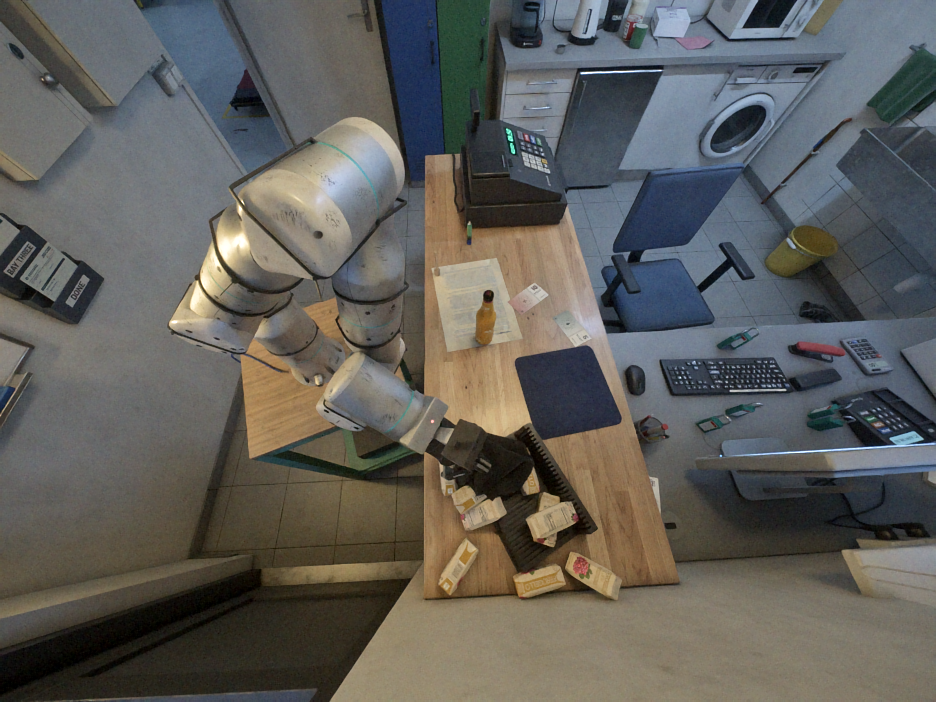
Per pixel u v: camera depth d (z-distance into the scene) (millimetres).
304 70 2235
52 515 977
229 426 1749
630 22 1896
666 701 304
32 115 911
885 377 1105
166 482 1366
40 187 987
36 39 942
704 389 1073
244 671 679
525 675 364
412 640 474
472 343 943
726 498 938
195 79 3701
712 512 921
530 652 418
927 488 941
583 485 760
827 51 1894
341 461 1702
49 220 1006
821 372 1077
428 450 574
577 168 2500
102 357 1142
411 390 548
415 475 1665
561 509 650
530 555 671
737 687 318
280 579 1460
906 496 932
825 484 868
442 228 1166
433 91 2079
